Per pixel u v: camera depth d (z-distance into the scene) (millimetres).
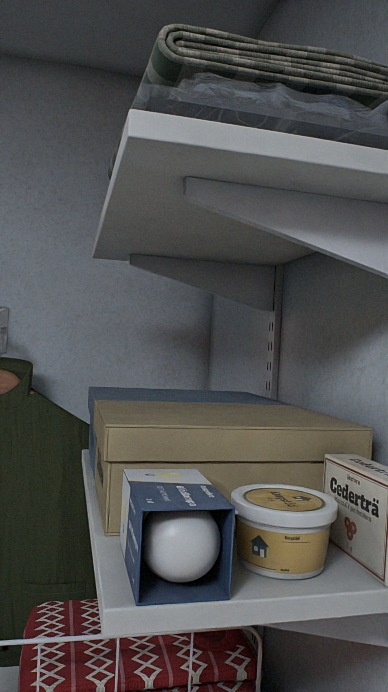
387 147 449
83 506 1067
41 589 1036
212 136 350
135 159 379
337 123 453
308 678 676
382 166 380
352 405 612
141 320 1203
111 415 517
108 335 1186
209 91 434
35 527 1039
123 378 1195
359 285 610
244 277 823
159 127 341
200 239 652
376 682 532
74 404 1170
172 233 625
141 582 376
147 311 1206
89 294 1175
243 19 964
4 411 1029
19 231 1138
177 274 798
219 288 814
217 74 464
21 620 1044
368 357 584
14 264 1136
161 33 437
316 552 399
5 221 1131
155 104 394
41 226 1149
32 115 1141
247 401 731
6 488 1029
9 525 1032
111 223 589
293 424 521
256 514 395
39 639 574
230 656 680
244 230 589
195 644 701
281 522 387
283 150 362
